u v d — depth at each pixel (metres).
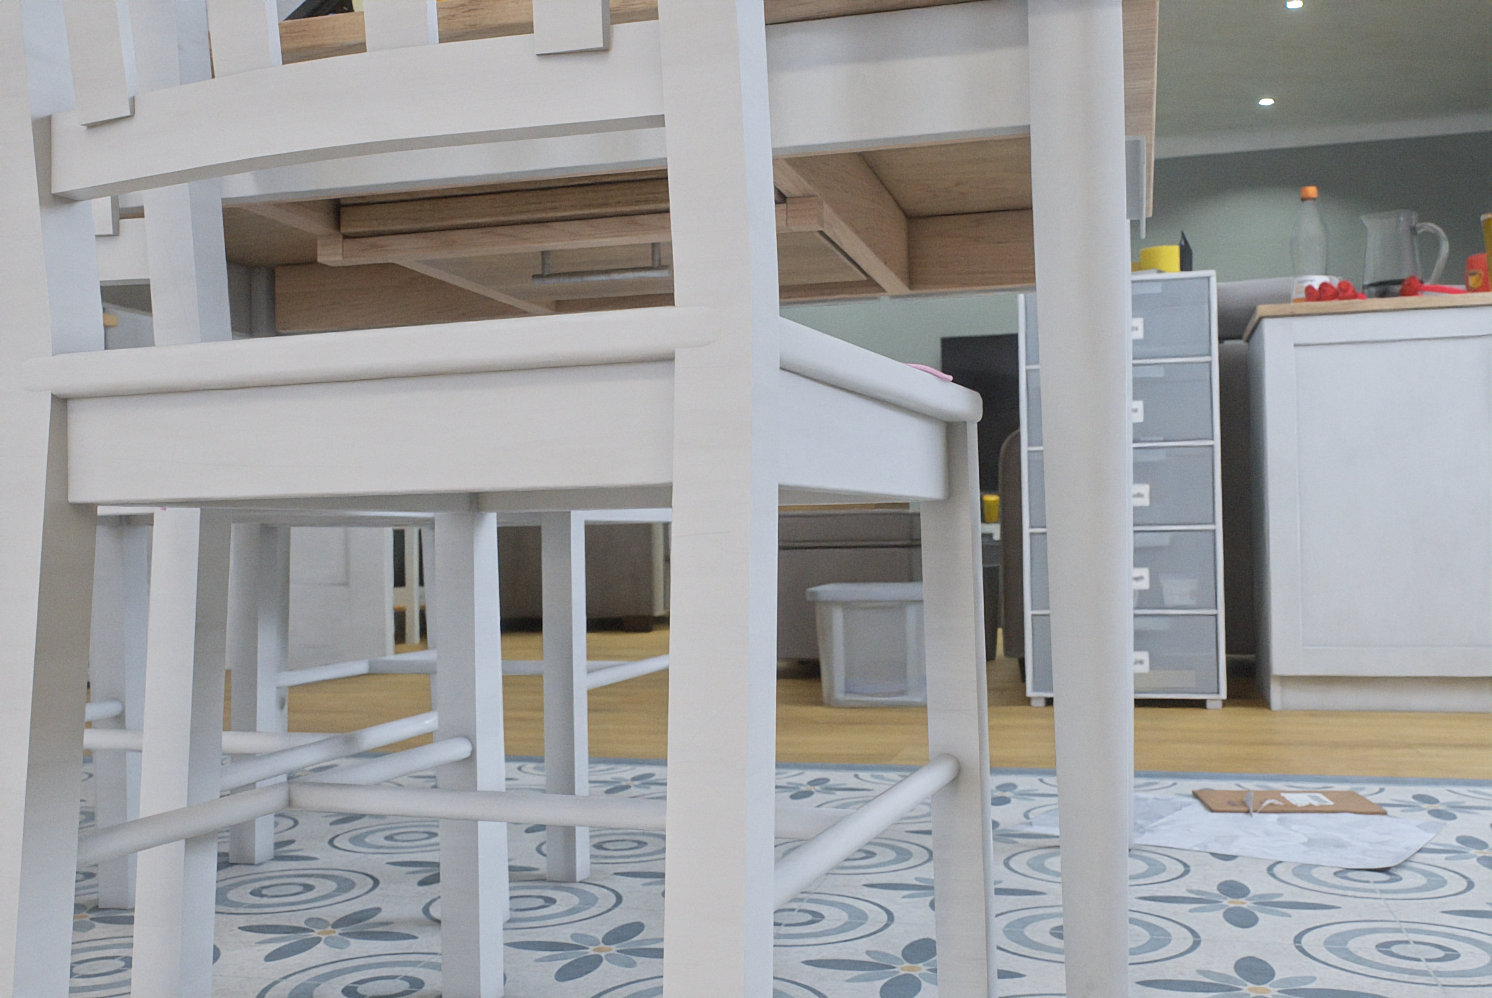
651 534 5.511
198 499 0.690
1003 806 1.863
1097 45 0.939
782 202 1.186
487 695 1.104
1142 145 1.138
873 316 7.823
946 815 0.964
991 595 4.039
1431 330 2.730
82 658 0.723
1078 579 0.942
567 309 1.752
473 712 1.089
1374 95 6.722
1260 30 5.820
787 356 0.627
